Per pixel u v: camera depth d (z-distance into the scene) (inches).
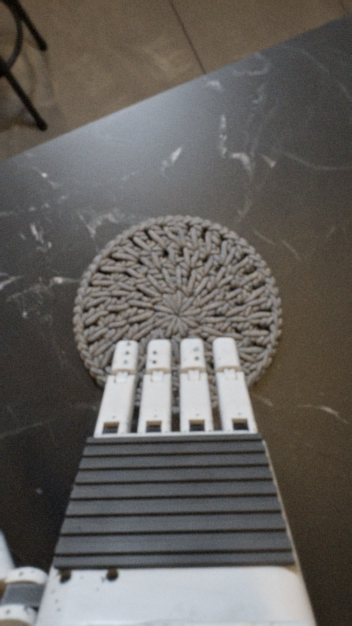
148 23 50.80
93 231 17.11
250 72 17.80
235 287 16.26
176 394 15.82
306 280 16.47
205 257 16.43
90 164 17.52
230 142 17.40
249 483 6.03
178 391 15.79
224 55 49.79
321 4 50.19
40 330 16.64
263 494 5.80
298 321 16.27
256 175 17.16
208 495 5.81
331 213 16.81
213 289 16.35
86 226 17.16
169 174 17.32
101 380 15.84
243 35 50.05
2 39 51.32
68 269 16.94
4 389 16.37
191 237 16.48
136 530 5.33
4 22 51.64
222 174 17.22
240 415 7.93
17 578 5.23
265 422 15.79
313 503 15.33
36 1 51.86
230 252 16.31
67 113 49.59
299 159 17.17
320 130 17.31
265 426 15.77
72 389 16.26
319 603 14.86
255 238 16.79
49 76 50.36
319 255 16.59
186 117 17.64
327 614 14.80
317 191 16.96
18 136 49.45
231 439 6.81
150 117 17.70
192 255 16.41
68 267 16.95
